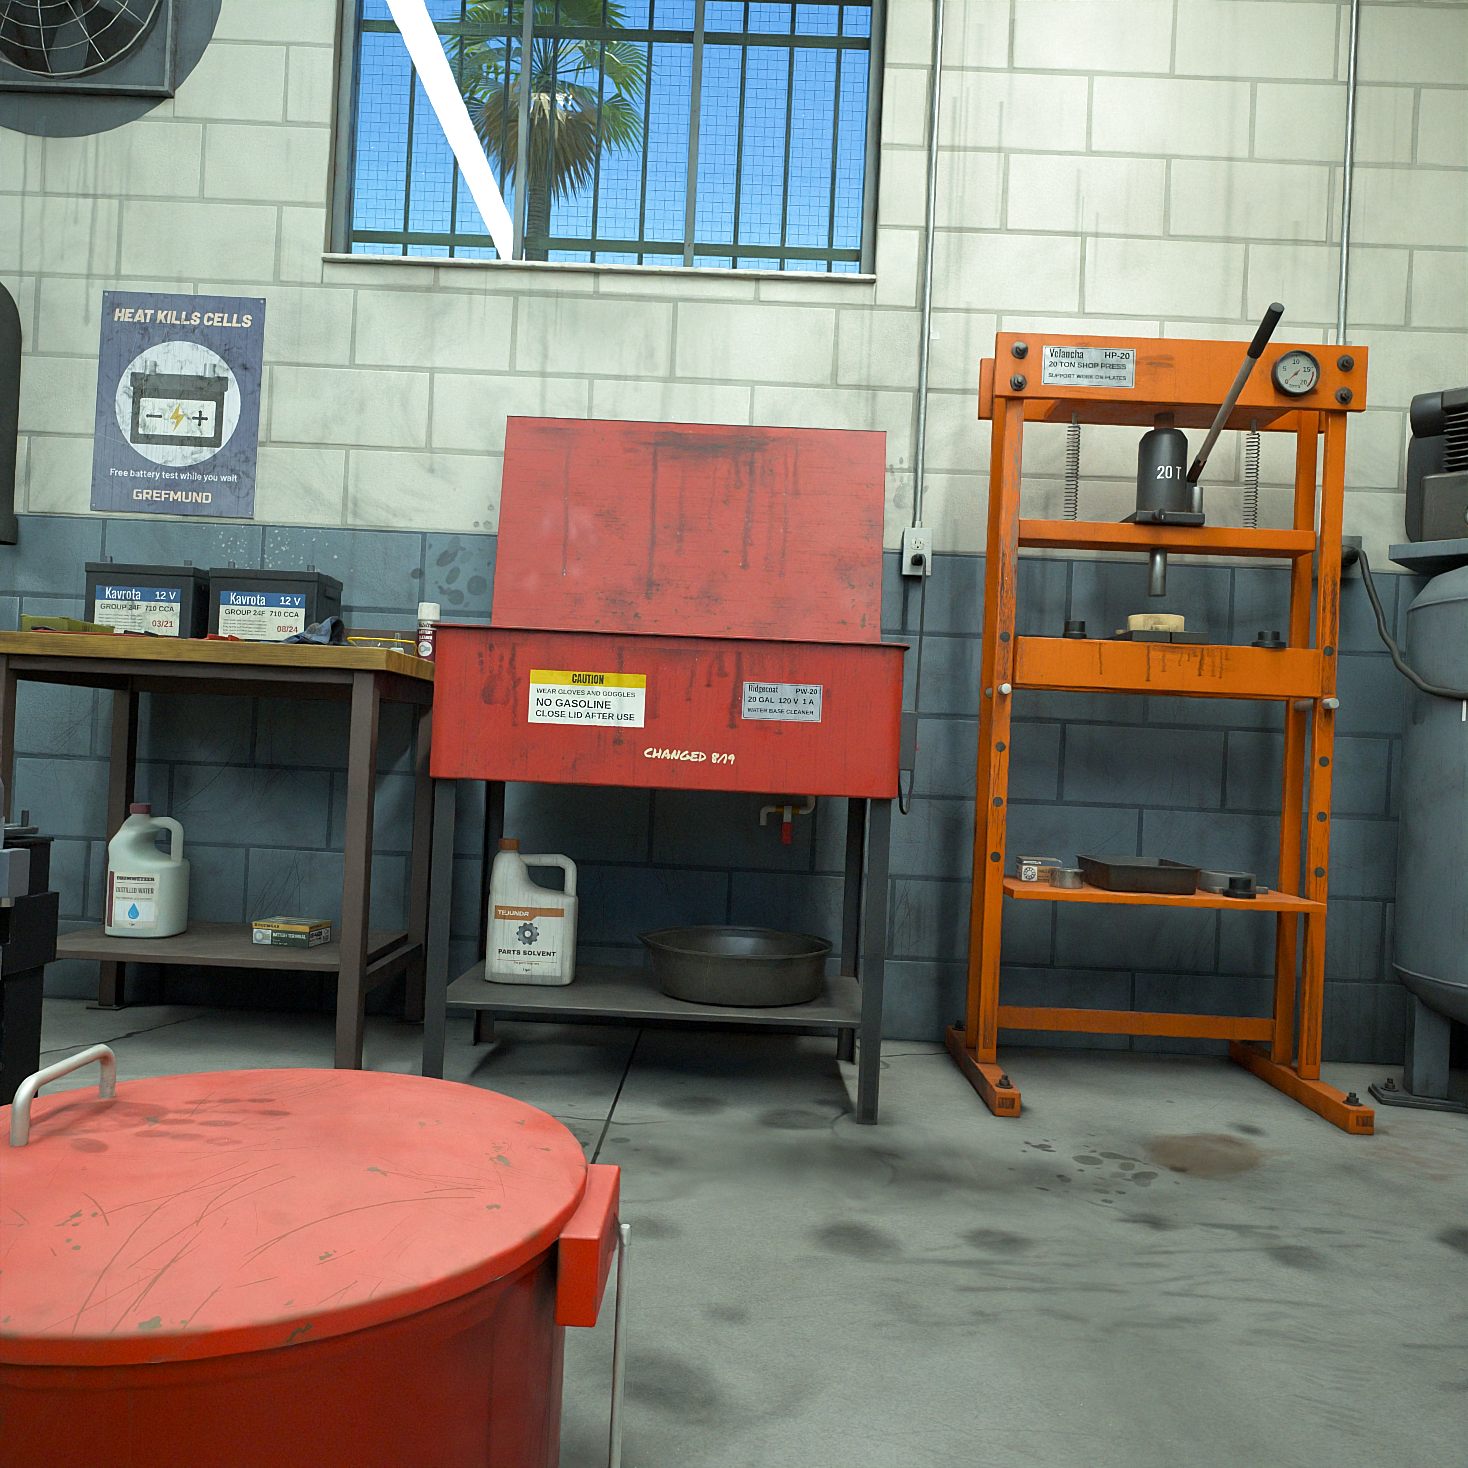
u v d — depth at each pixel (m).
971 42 2.983
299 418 3.001
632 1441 1.194
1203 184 2.969
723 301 2.988
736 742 2.245
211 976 2.993
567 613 2.829
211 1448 0.453
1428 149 2.961
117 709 2.928
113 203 3.014
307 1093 0.677
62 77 3.073
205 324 3.003
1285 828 2.698
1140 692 2.703
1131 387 2.563
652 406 2.987
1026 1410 1.285
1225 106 2.972
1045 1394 1.320
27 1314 0.444
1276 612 2.957
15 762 3.007
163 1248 0.486
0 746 2.428
